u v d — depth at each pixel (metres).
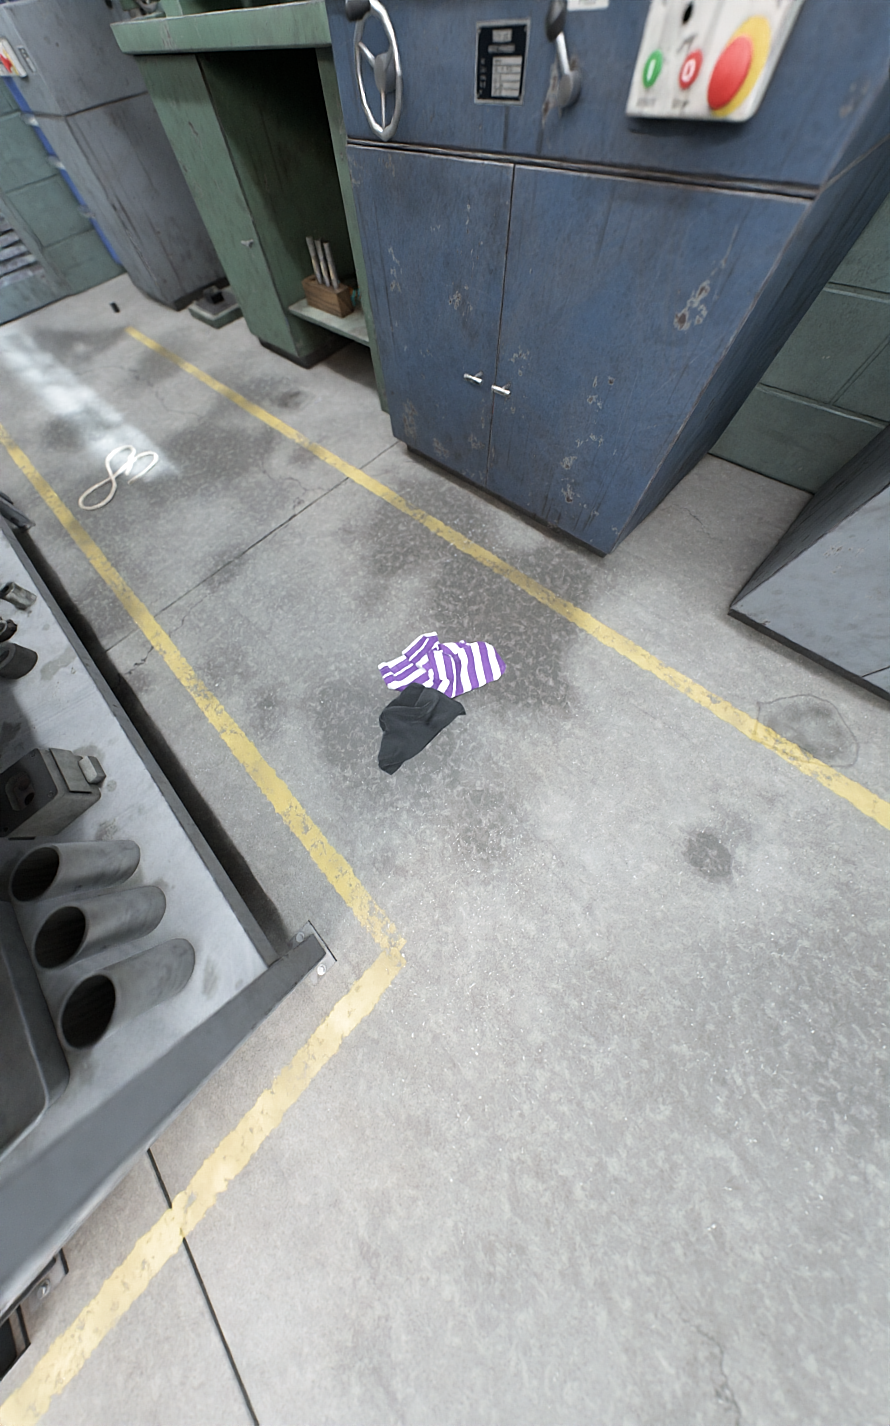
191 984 0.532
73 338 2.009
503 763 0.803
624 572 0.995
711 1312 0.475
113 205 1.799
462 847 0.738
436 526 1.134
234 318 1.905
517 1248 0.512
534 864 0.713
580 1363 0.467
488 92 0.527
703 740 0.786
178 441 1.472
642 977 0.626
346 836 0.767
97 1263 0.541
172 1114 0.310
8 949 0.543
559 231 0.572
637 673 0.865
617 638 0.910
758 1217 0.504
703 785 0.747
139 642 1.043
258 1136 0.583
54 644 0.837
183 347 1.837
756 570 0.959
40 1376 0.501
